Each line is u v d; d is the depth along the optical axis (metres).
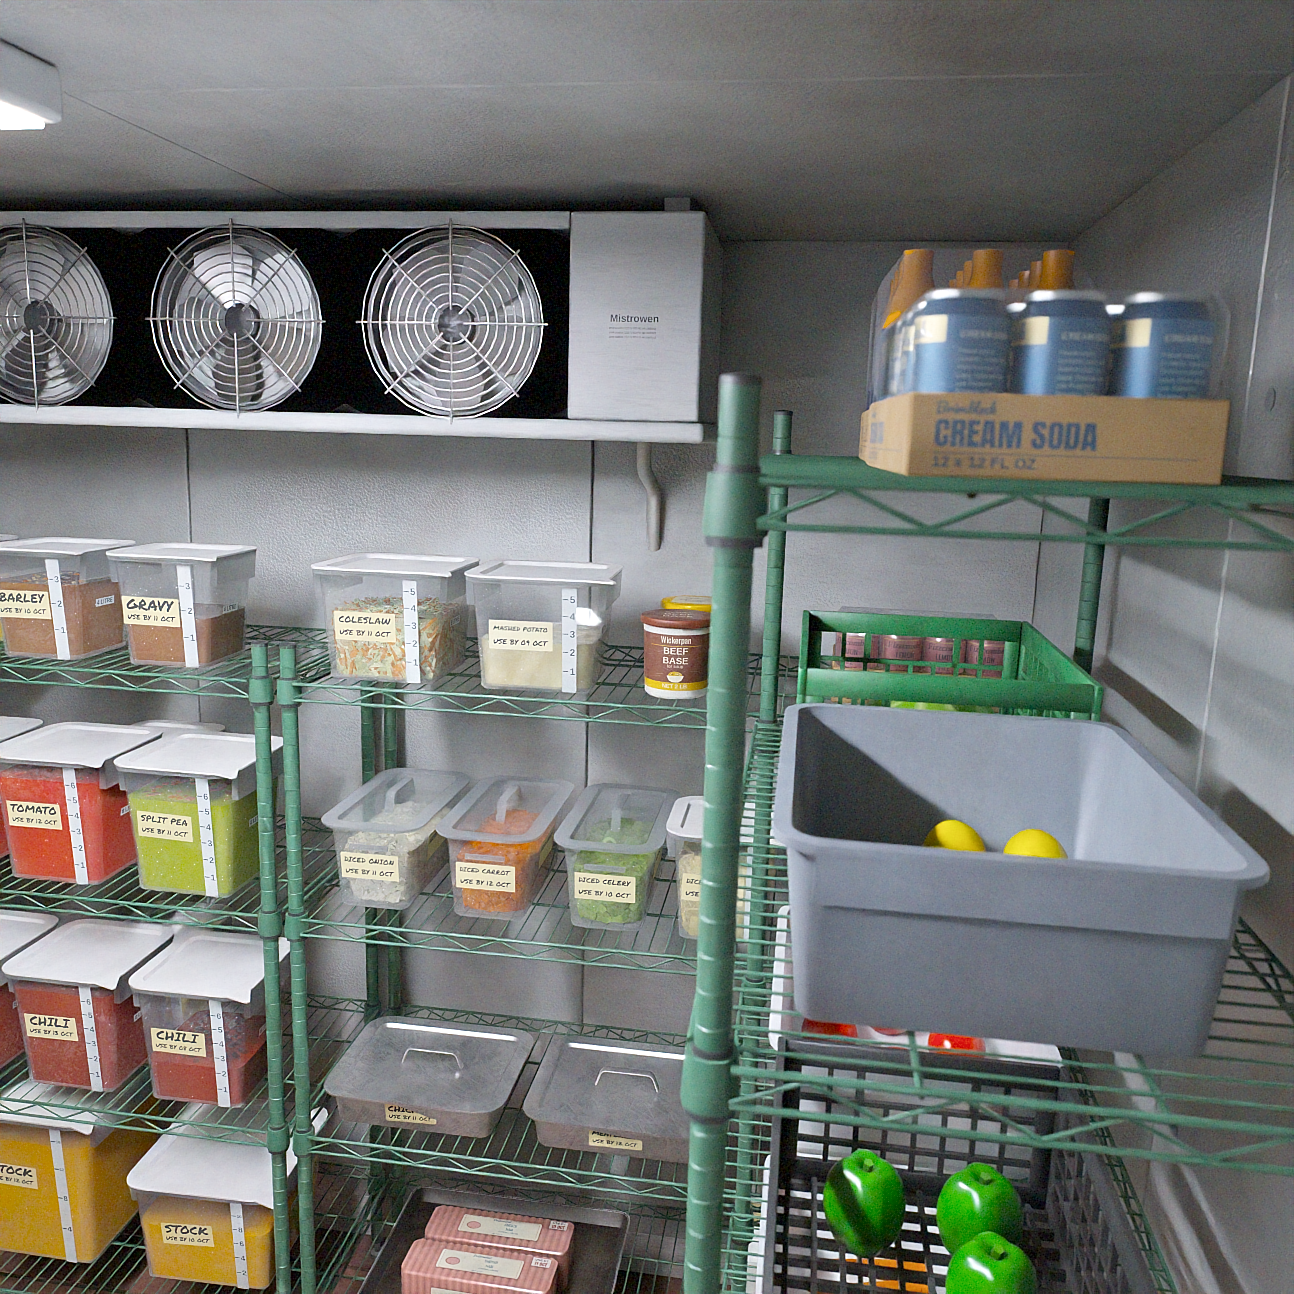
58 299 1.747
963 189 1.534
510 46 1.014
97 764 1.835
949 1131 0.698
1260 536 1.026
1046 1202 1.161
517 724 2.211
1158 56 0.991
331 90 1.164
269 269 1.711
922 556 2.031
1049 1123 1.145
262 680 1.747
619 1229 2.247
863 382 1.991
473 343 1.661
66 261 1.790
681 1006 2.269
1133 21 0.911
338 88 1.159
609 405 1.650
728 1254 1.643
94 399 1.777
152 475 2.232
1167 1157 0.679
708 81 1.102
